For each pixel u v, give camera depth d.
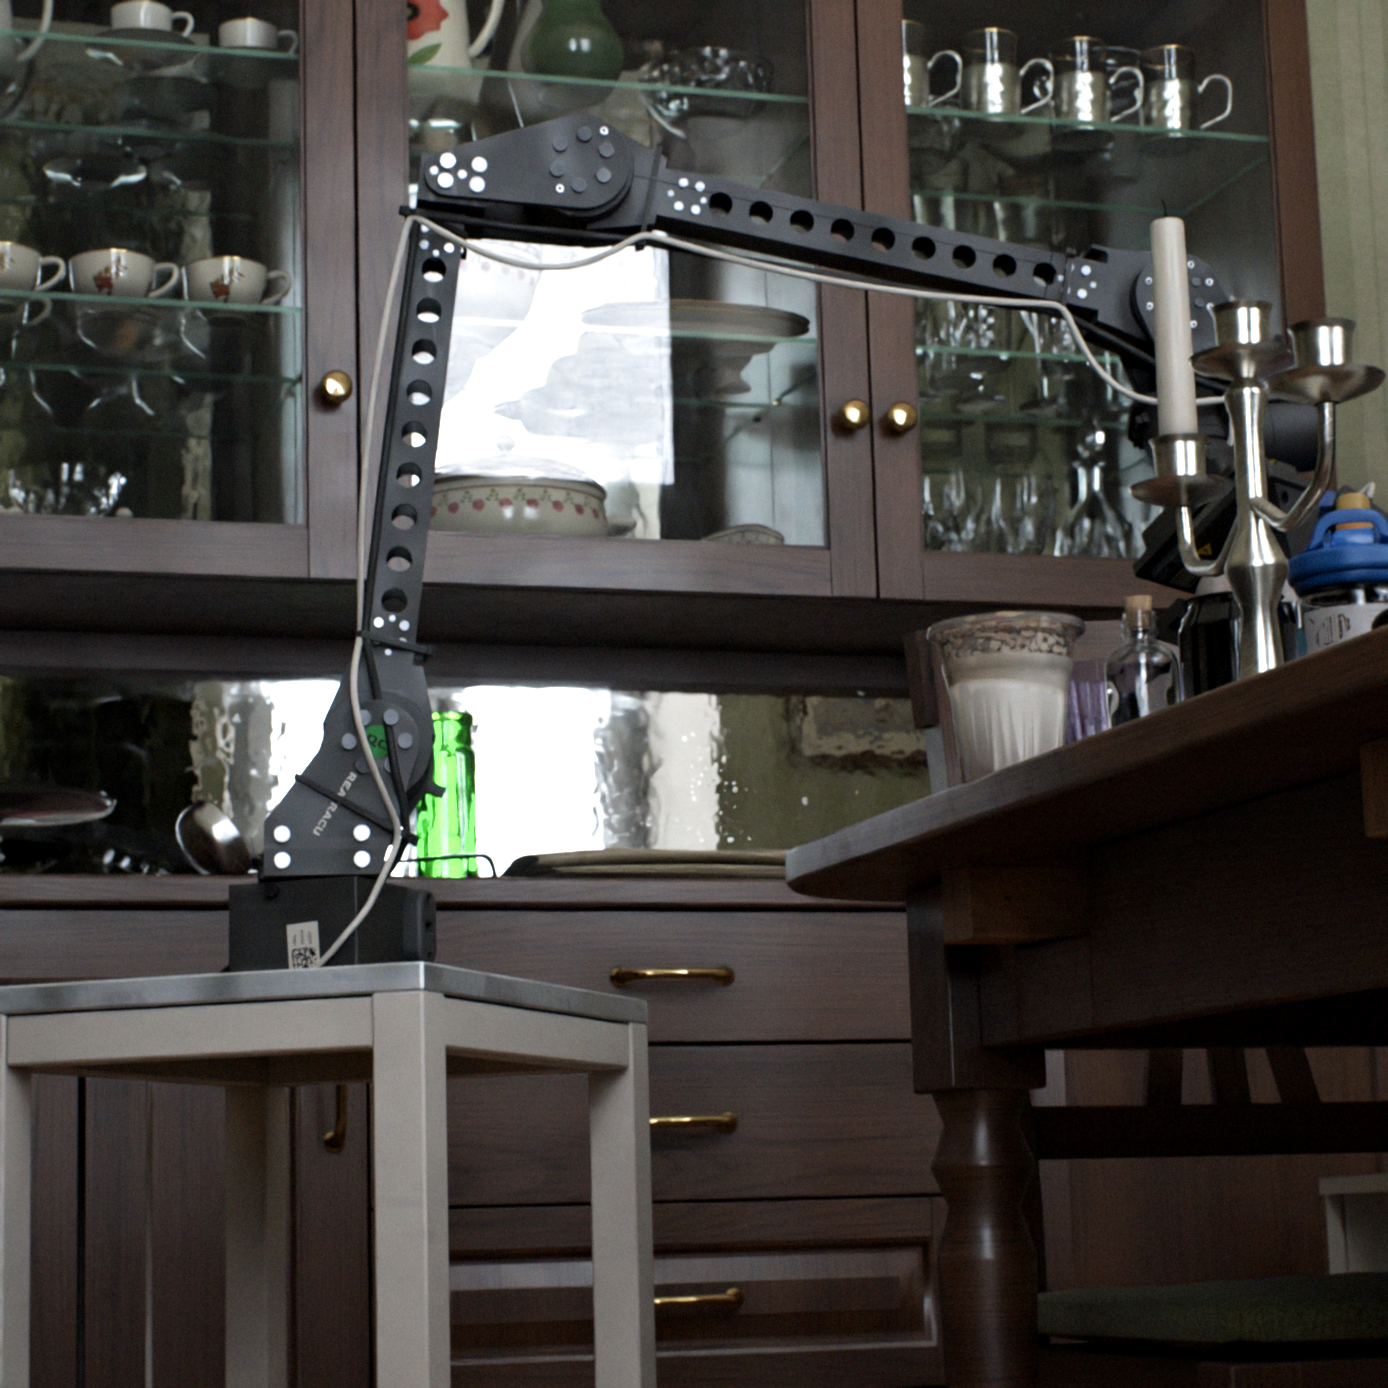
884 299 3.511
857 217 2.053
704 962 3.184
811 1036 3.205
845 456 3.465
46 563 3.181
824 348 3.479
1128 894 1.729
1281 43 3.724
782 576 3.419
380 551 1.982
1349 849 1.500
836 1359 3.155
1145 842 1.710
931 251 2.086
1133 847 1.724
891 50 3.567
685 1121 3.102
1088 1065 3.292
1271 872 1.573
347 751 1.934
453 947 3.109
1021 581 3.504
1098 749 1.512
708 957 3.186
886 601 3.466
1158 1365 1.891
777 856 3.276
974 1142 1.918
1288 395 1.523
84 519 3.204
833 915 3.234
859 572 3.447
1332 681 1.298
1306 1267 3.328
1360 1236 3.168
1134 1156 2.192
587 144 2.016
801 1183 3.175
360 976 1.744
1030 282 2.058
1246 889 1.598
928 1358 3.184
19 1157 1.816
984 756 1.854
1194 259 2.056
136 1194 2.978
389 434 1.976
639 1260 2.015
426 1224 1.710
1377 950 1.473
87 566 3.193
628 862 3.247
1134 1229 3.276
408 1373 1.699
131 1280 2.963
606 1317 2.012
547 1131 3.106
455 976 1.774
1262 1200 3.325
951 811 1.687
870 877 1.902
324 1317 3.010
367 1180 3.046
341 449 3.294
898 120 3.554
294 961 1.909
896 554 3.463
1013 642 1.851
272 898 1.920
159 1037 1.780
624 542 3.371
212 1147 3.007
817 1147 3.186
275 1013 1.759
